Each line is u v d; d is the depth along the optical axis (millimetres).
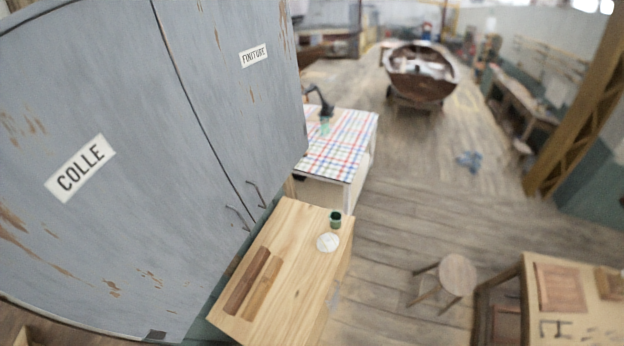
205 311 848
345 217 1201
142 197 280
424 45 4479
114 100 200
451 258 1182
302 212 1255
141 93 237
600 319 421
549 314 617
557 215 1762
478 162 2505
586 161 1355
